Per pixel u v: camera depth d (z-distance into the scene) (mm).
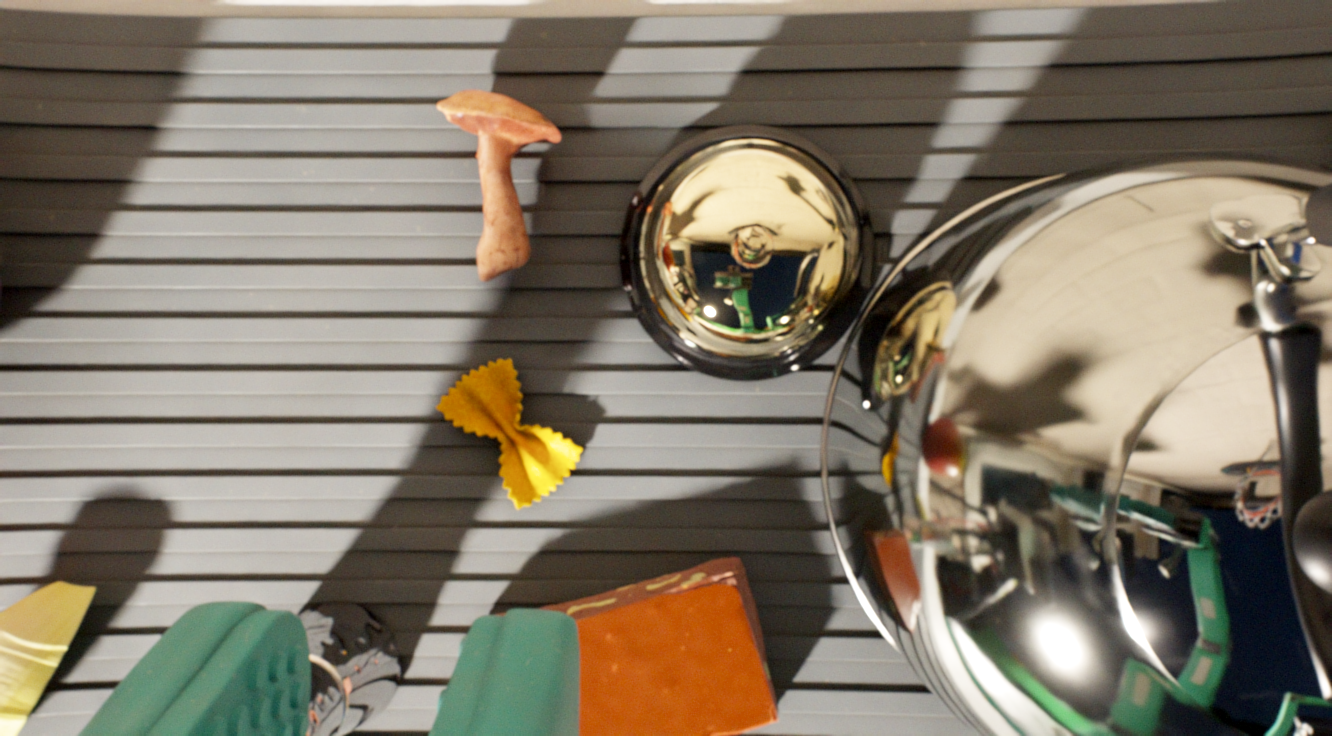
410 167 327
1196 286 216
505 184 305
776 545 328
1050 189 265
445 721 84
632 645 311
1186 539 201
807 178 282
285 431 332
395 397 332
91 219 332
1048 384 222
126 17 330
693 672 311
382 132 329
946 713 328
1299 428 197
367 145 329
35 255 334
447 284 328
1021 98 319
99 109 330
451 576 334
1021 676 231
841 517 298
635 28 324
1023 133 321
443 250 329
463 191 328
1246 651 200
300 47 329
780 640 329
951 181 322
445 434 330
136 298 334
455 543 332
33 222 332
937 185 323
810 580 329
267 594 335
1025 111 319
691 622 310
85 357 335
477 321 328
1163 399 209
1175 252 222
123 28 330
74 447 337
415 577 334
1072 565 216
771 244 277
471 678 90
